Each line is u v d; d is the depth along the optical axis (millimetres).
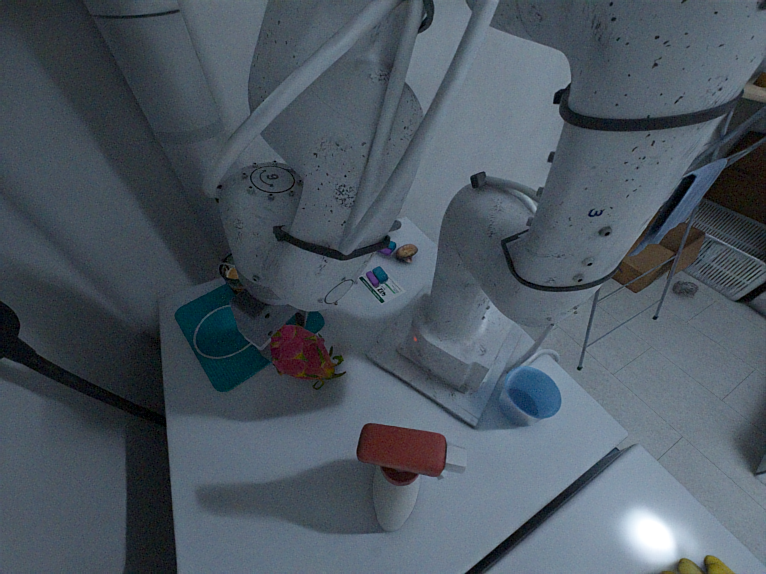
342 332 537
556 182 161
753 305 1649
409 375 472
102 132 498
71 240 574
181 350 512
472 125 858
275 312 319
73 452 422
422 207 977
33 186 500
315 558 338
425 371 477
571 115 140
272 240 210
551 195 167
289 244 194
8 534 308
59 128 471
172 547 545
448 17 640
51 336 467
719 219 1884
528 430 428
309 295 215
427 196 955
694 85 117
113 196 561
